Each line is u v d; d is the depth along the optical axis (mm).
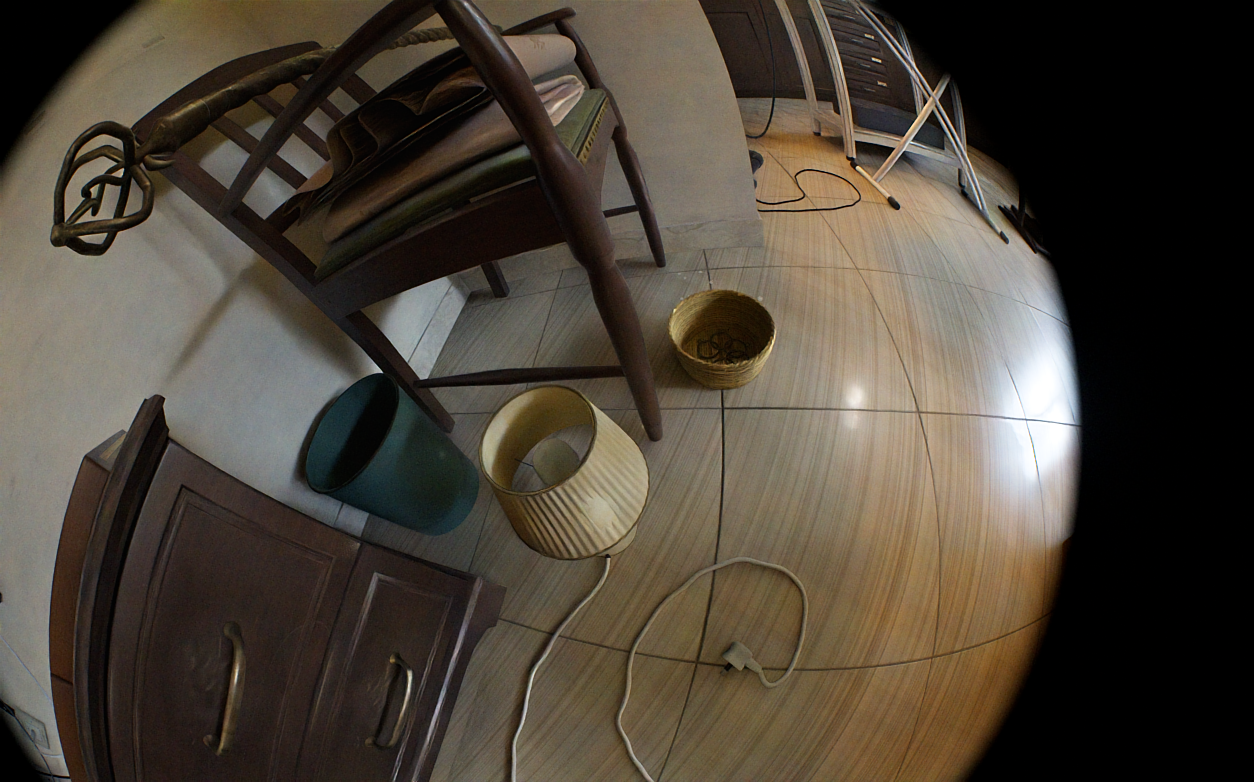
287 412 646
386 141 288
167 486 181
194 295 450
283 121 202
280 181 547
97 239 242
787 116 943
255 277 553
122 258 303
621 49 368
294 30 327
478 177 286
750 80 1100
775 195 709
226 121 293
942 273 315
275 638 247
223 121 288
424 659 409
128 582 142
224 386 526
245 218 357
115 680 105
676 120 477
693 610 411
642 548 493
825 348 469
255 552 243
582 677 432
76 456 272
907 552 259
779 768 221
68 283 214
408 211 339
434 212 332
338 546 316
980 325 222
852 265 490
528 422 417
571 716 405
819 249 556
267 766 198
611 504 330
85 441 289
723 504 462
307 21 311
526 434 436
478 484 694
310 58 139
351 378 780
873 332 417
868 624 257
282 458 638
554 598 518
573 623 483
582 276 894
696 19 241
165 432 177
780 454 446
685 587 428
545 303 904
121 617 130
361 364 802
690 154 536
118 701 99
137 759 84
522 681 466
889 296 411
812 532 369
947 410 273
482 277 1061
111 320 313
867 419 378
